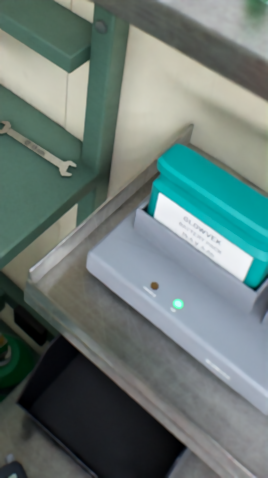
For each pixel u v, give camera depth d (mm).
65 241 647
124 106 834
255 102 681
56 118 959
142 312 616
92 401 924
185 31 291
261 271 561
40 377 881
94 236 686
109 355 582
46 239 1191
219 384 585
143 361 597
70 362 961
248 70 278
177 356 601
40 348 1510
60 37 770
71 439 889
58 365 920
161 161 578
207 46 287
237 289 583
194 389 581
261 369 558
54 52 762
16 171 896
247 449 549
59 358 906
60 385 938
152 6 297
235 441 553
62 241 645
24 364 1330
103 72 772
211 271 596
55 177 891
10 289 1394
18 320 1369
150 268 621
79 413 913
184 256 613
